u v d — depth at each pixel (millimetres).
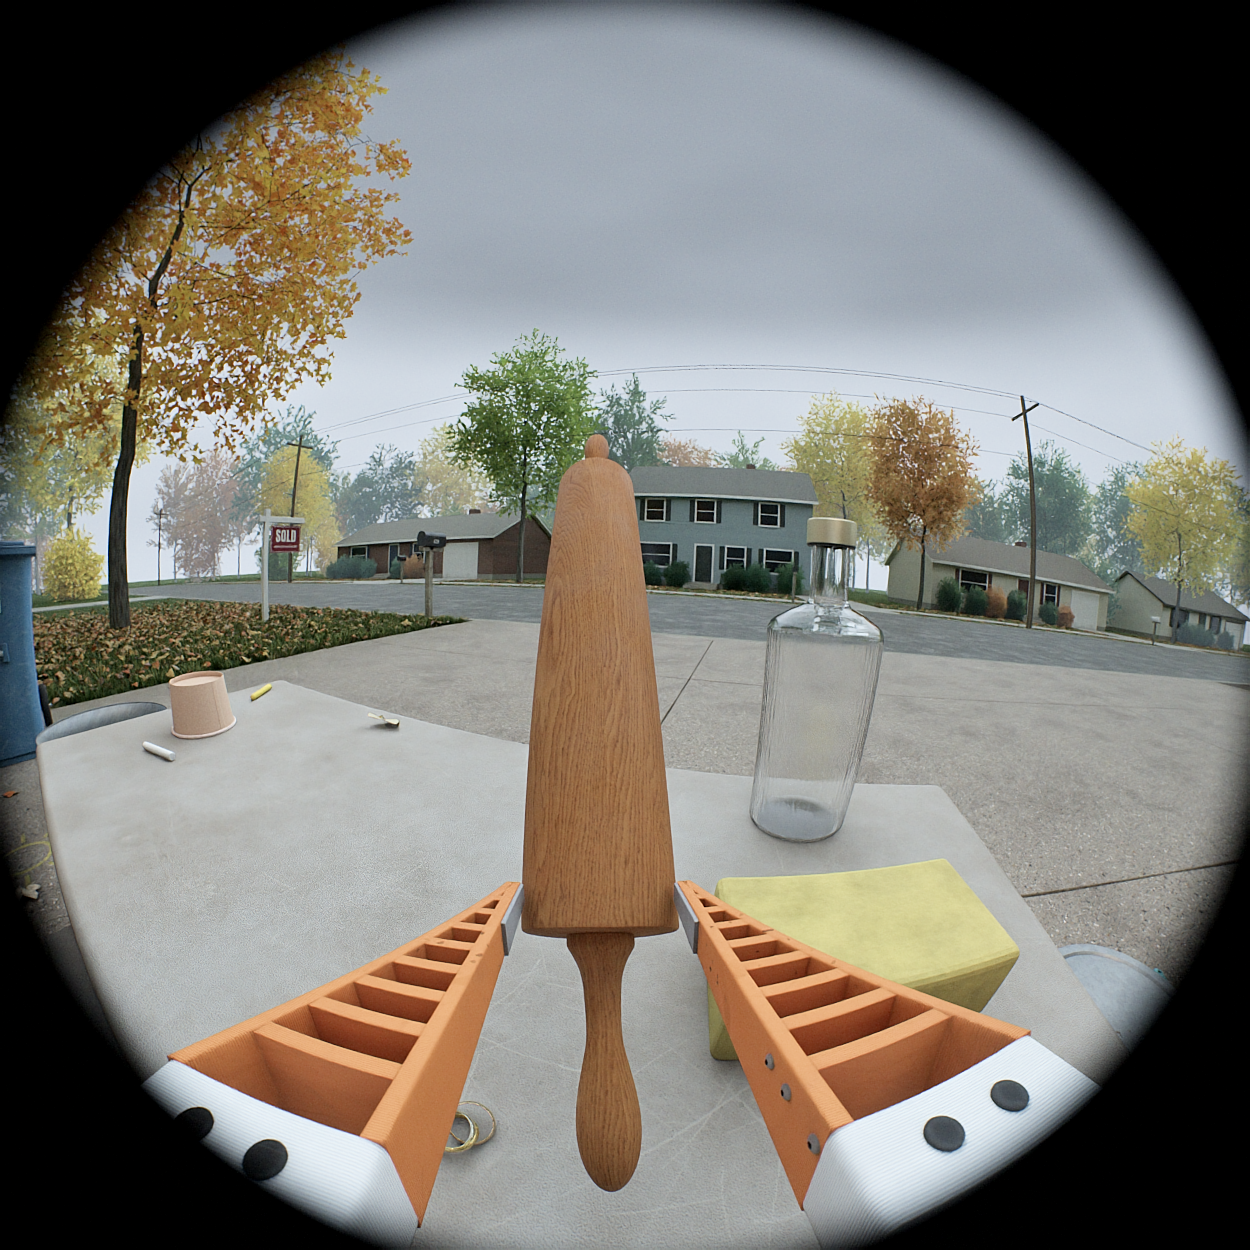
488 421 18347
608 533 217
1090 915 526
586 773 132
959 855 273
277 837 264
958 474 15406
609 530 219
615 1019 96
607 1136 65
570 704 150
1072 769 1313
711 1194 68
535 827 128
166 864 177
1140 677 3257
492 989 69
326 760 423
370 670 2990
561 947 220
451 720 2138
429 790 401
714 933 79
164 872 169
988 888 221
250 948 149
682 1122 103
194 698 387
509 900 99
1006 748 1701
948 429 14917
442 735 549
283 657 3133
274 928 172
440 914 233
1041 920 588
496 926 82
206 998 103
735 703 2685
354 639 4314
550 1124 100
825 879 209
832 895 194
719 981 67
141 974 93
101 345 1951
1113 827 809
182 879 172
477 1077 119
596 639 169
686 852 331
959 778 1466
